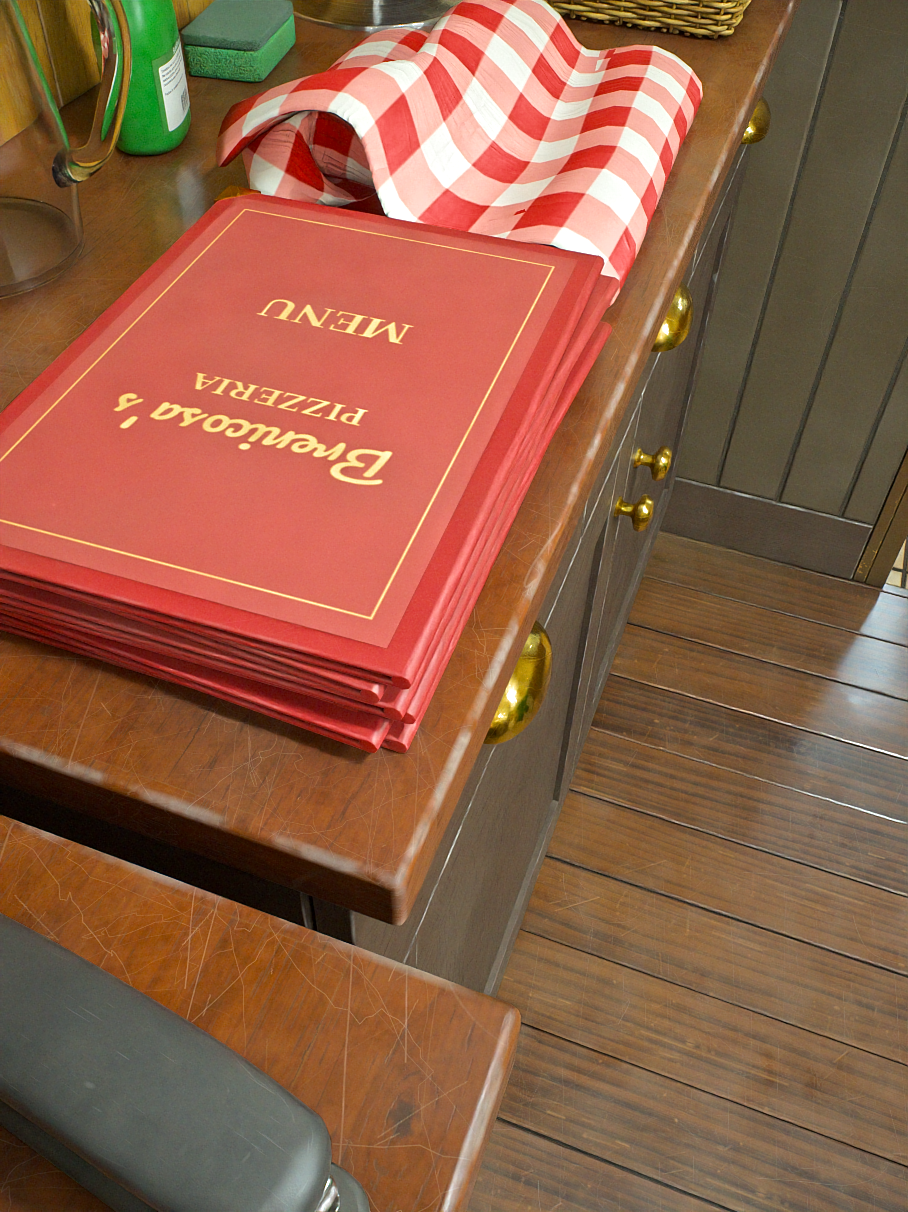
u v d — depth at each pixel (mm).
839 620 1694
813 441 1602
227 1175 233
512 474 480
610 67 786
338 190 678
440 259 570
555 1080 1206
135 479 444
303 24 939
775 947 1319
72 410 475
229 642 398
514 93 720
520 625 468
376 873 381
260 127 628
